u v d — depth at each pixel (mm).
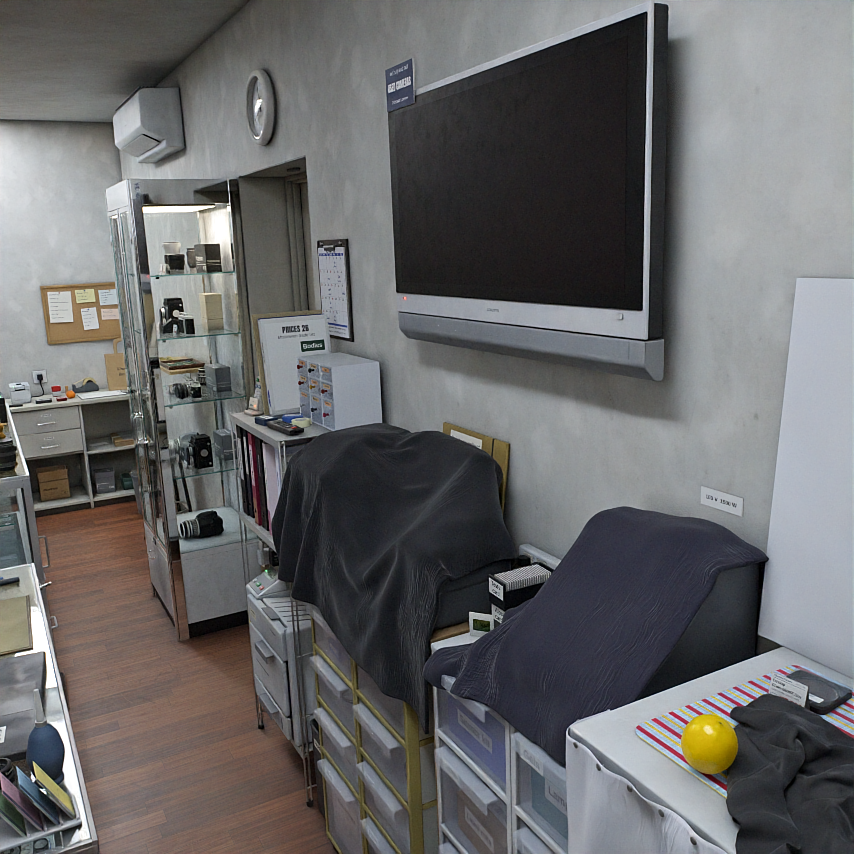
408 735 1795
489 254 1722
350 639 1933
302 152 2822
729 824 886
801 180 1179
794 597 1235
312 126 2715
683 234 1385
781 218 1216
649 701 1124
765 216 1240
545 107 1498
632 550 1371
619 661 1240
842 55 1101
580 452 1708
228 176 3613
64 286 5797
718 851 861
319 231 2785
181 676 3413
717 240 1325
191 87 3943
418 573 1652
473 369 2035
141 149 4516
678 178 1378
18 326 5716
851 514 1147
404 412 2404
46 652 1686
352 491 2036
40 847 1736
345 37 2409
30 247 5669
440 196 1864
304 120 2768
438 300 1945
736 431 1343
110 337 5997
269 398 2656
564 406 1734
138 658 3580
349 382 2422
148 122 4086
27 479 3045
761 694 1126
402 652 1743
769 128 1213
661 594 1273
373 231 2421
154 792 2686
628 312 1387
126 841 2467
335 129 2558
